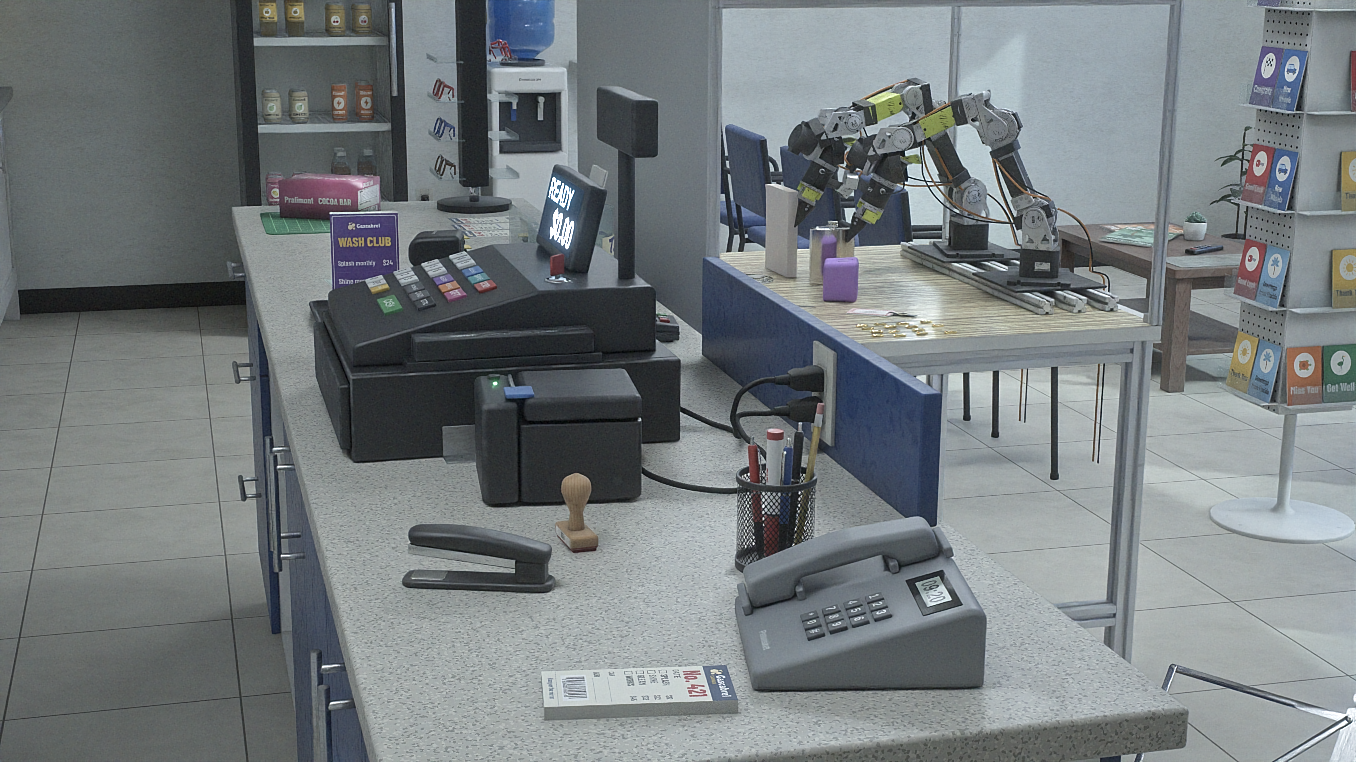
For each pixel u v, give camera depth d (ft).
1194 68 28.374
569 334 7.549
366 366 7.515
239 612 14.246
